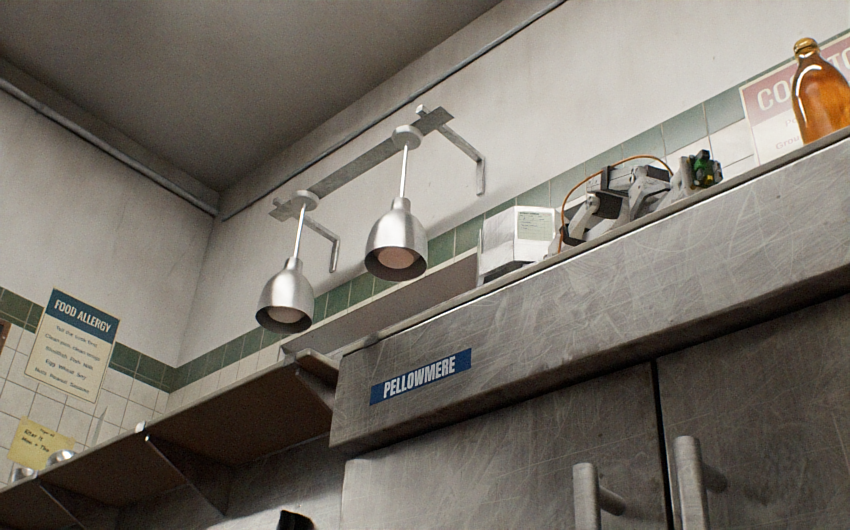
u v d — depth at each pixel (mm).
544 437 855
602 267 867
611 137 2135
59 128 3227
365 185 2880
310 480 1296
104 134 3377
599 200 1103
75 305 3012
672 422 762
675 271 801
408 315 2584
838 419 658
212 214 3630
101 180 3289
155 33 3012
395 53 3023
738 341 753
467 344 955
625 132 2108
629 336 803
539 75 2474
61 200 3124
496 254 1741
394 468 988
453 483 912
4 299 2820
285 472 1351
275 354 2775
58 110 3252
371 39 2979
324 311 2690
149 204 3421
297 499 1297
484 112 2583
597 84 2270
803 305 729
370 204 2799
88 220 3181
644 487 751
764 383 717
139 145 3491
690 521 640
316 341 2748
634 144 2066
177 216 3506
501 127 2485
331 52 3037
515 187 2309
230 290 3219
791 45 1863
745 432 709
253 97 3241
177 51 3075
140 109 3329
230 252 3375
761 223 759
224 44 3036
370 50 3019
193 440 1373
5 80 3074
